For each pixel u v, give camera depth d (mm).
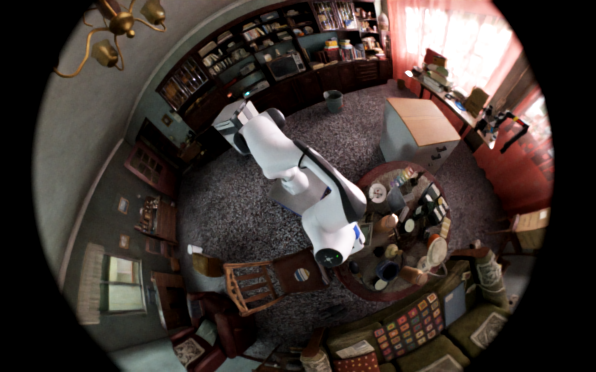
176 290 1118
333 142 1864
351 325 531
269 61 1565
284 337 670
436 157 665
